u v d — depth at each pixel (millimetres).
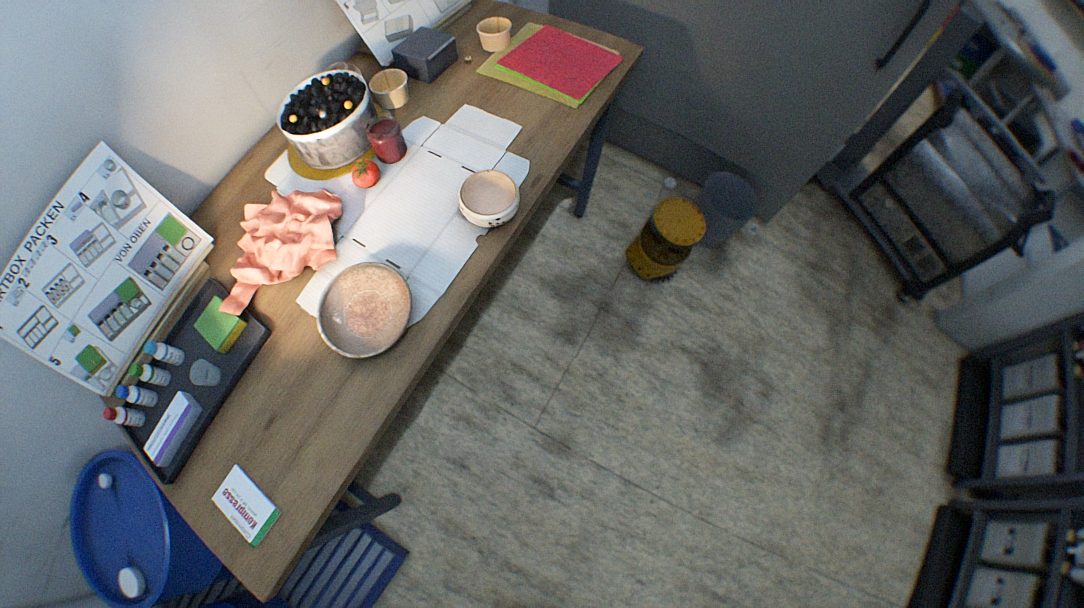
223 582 1011
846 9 777
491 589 1130
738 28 1047
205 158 741
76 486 614
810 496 1181
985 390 1239
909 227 1317
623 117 1675
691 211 1333
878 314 1463
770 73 1103
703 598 1070
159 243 620
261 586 467
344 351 574
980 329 1203
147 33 487
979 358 1245
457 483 1287
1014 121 1342
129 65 488
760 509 1185
